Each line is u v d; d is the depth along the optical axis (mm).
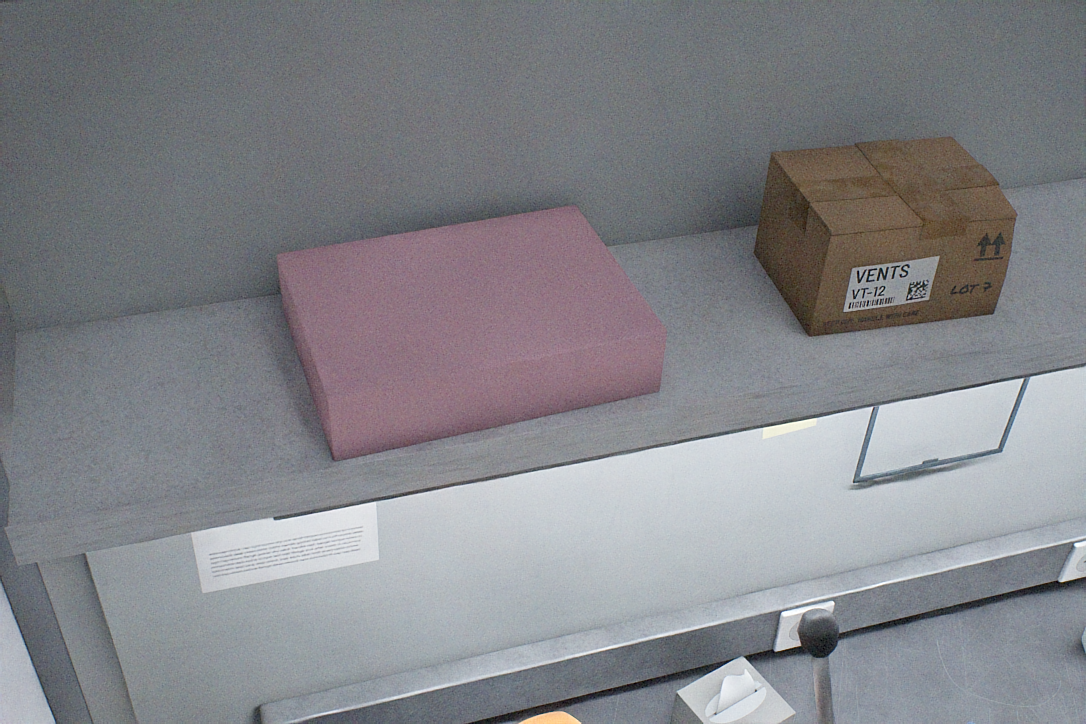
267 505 986
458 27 1064
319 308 1046
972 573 1817
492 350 1009
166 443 1009
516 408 1033
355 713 1574
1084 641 1844
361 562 1456
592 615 1663
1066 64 1301
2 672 1273
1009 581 1864
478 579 1542
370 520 1416
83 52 980
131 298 1135
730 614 1708
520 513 1488
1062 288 1235
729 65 1173
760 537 1667
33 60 972
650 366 1059
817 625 1106
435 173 1150
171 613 1414
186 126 1046
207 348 1110
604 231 1254
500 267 1105
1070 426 1724
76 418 1030
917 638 1852
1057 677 1804
